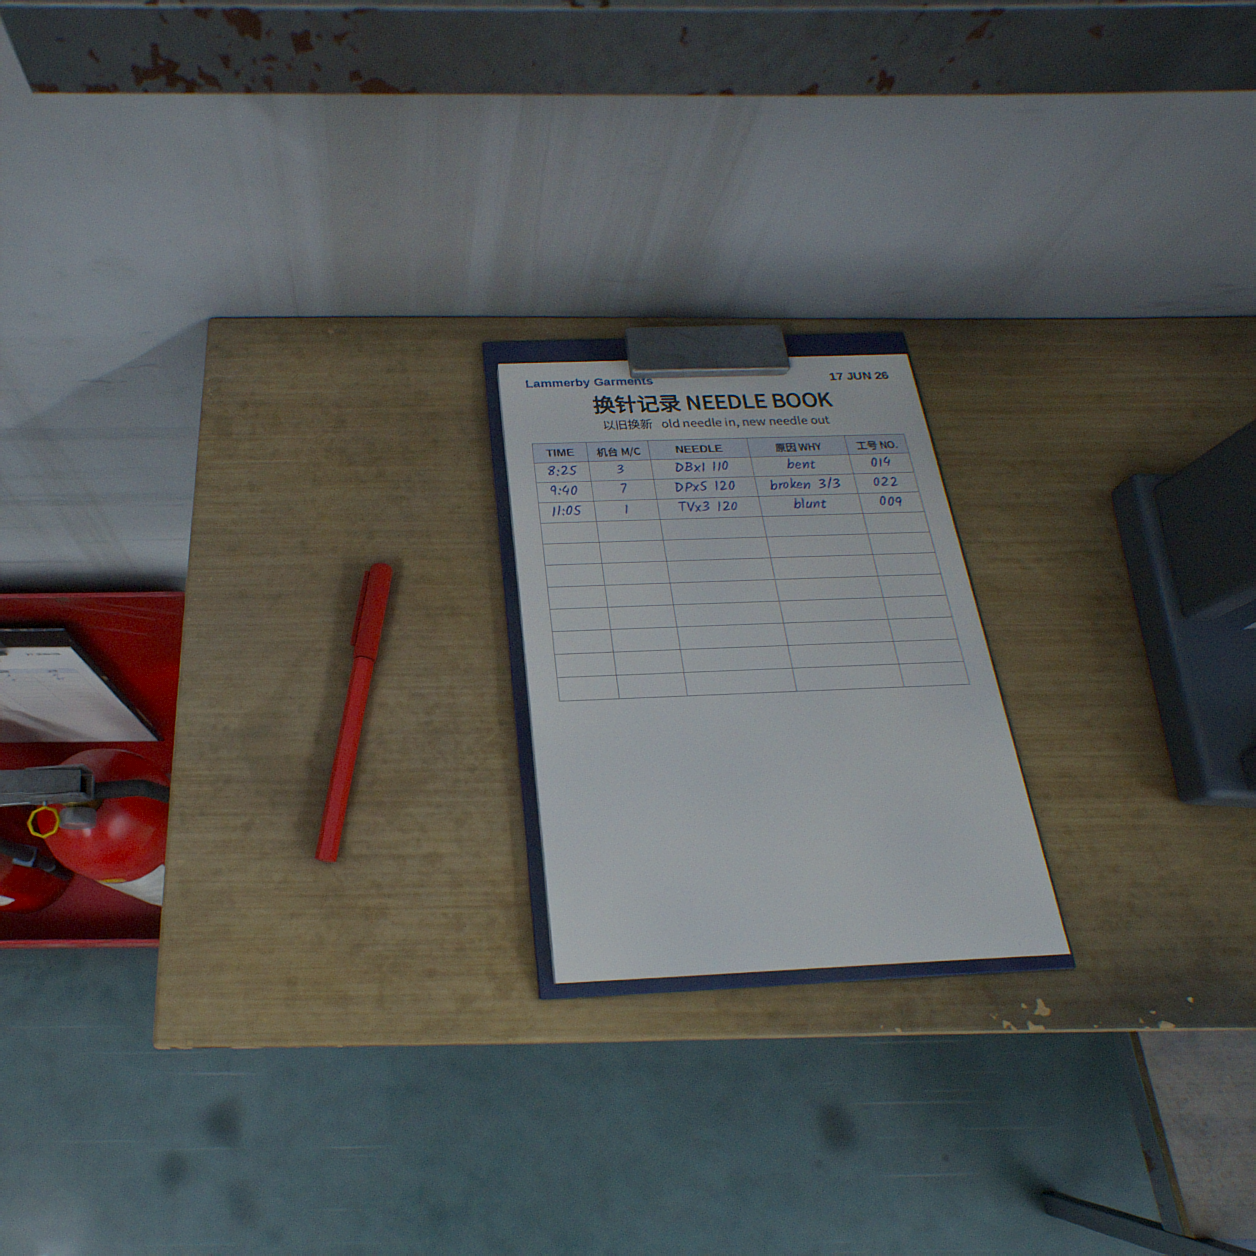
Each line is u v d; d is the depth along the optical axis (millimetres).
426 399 439
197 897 361
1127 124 363
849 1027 349
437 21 245
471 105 349
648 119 356
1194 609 381
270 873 365
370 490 422
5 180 377
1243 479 362
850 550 406
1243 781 365
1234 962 360
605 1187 1094
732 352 432
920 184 386
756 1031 348
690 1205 1089
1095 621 407
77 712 922
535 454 419
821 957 349
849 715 381
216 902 361
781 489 416
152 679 876
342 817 367
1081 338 459
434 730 385
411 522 417
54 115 350
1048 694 396
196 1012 347
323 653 396
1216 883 370
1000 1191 1099
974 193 391
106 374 495
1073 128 363
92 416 530
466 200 391
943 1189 1099
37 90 261
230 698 388
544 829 363
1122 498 419
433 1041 346
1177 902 367
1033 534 421
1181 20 250
